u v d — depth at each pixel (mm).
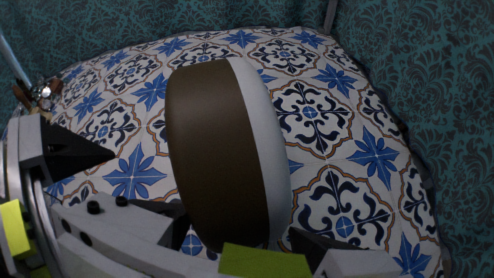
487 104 109
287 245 208
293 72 385
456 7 102
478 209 115
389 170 257
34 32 294
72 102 363
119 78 397
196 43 466
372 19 323
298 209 232
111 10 381
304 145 285
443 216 187
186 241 210
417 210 216
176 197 241
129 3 386
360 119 315
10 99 361
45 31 327
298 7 473
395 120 886
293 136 294
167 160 272
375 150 279
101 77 410
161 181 253
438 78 202
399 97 300
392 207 224
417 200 225
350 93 354
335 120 313
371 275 62
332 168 263
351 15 382
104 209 65
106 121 319
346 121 312
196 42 470
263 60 410
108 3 358
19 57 327
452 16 119
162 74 391
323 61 416
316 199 239
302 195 242
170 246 79
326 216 225
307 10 483
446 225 175
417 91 254
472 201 131
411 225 205
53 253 58
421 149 259
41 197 71
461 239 139
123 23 437
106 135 299
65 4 291
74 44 429
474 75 117
